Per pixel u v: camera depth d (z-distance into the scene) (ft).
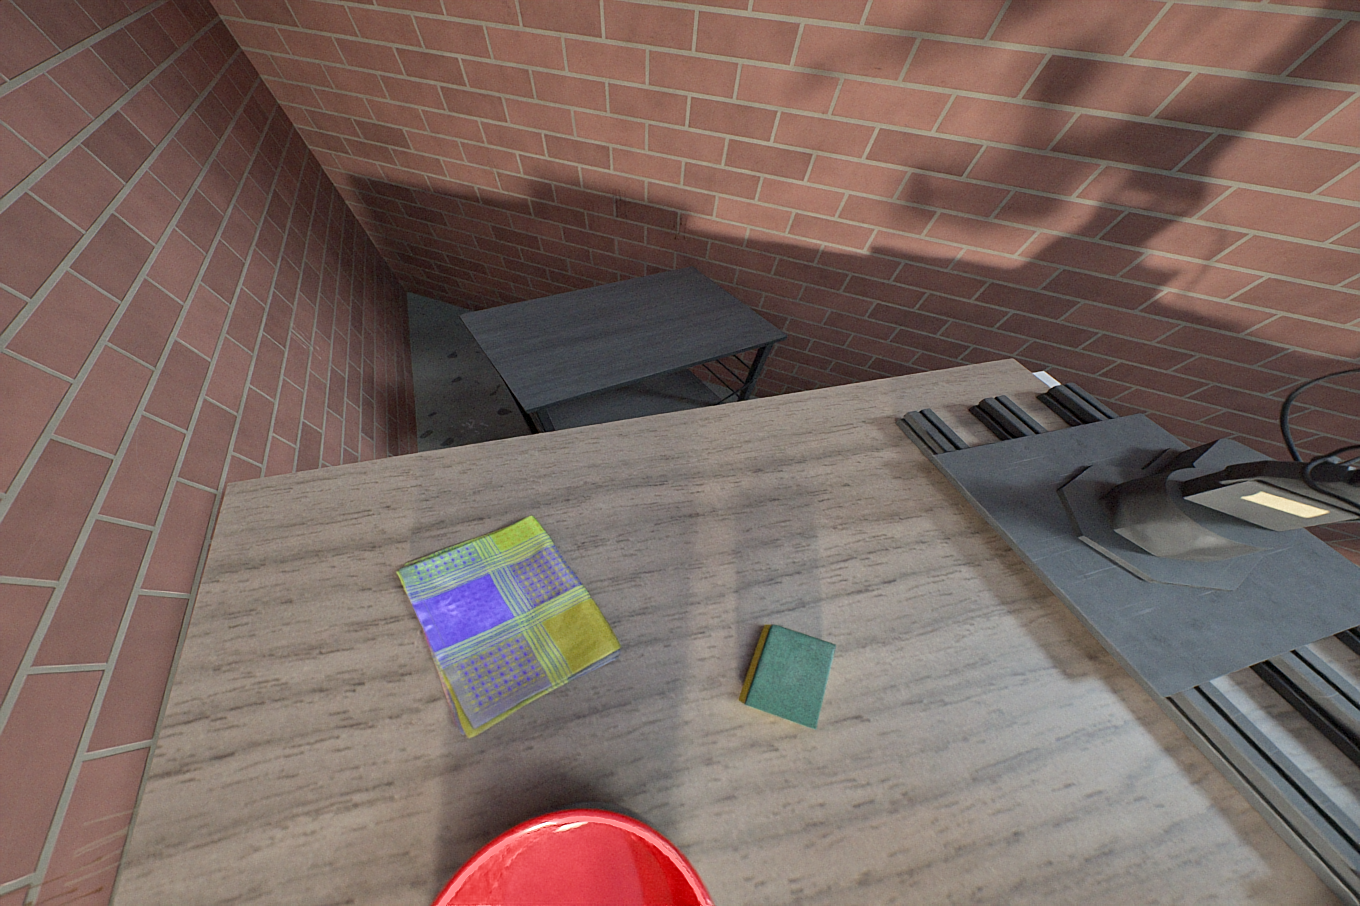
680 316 3.143
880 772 1.304
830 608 1.605
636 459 1.992
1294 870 1.208
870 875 1.163
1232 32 2.038
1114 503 1.692
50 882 1.216
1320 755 1.384
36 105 1.966
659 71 3.069
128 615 1.629
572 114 3.575
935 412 2.272
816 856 1.181
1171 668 1.394
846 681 1.455
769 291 4.383
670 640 1.510
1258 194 2.469
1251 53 2.069
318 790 1.220
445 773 1.256
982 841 1.216
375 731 1.310
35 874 1.195
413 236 5.855
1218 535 1.425
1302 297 2.798
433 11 3.293
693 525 1.794
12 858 1.165
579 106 3.496
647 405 4.099
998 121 2.619
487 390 5.905
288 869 1.120
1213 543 1.455
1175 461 1.878
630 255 4.673
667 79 3.093
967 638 1.560
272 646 1.441
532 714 1.356
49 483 1.530
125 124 2.448
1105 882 1.175
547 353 2.823
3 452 1.436
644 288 3.349
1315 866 1.196
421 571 1.571
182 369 2.255
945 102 2.636
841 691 1.435
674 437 2.084
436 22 3.354
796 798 1.257
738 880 1.145
